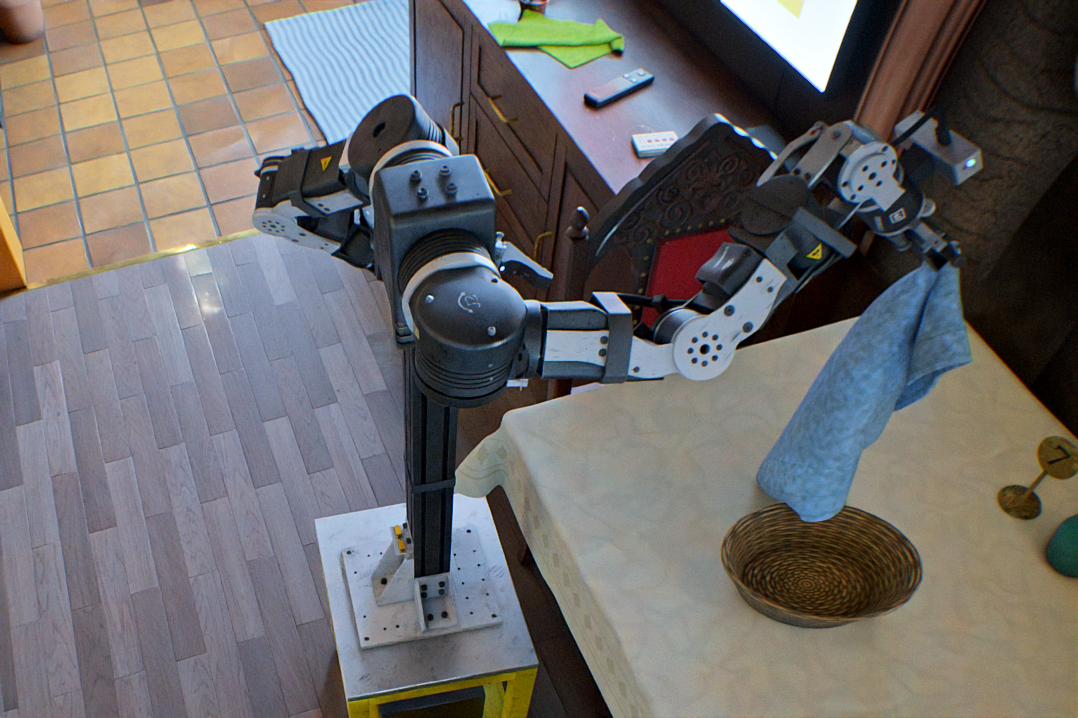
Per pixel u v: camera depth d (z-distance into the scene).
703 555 1.244
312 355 2.554
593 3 2.141
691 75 1.952
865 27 1.565
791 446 1.172
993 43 1.359
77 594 2.178
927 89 1.479
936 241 0.852
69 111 3.304
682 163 1.341
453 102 2.495
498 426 2.371
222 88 3.313
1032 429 1.319
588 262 1.440
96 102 3.323
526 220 2.249
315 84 3.272
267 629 2.092
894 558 1.170
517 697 1.579
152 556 2.223
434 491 1.304
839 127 0.813
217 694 2.012
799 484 1.159
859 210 0.864
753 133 1.768
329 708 1.976
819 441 1.118
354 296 2.671
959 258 0.833
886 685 1.126
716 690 1.138
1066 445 1.151
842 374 1.070
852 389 1.061
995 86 1.369
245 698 2.002
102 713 2.007
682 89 1.924
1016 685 1.112
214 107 3.248
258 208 1.199
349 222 1.241
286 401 2.468
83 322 2.686
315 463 2.346
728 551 1.174
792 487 1.170
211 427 2.435
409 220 0.908
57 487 2.358
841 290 1.831
